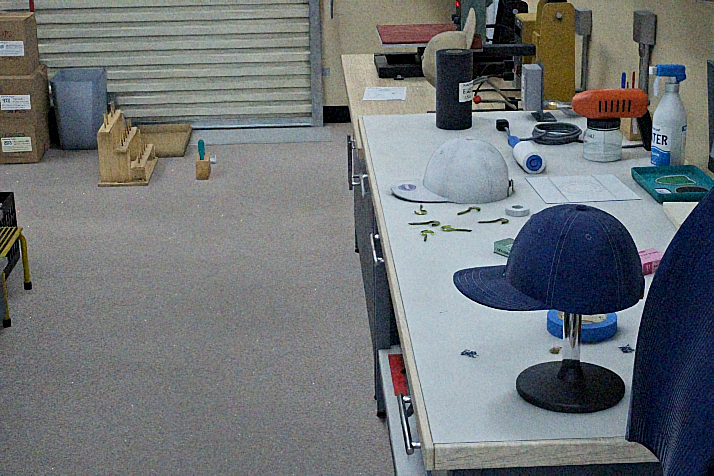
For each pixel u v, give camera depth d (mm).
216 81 7344
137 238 5505
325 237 5473
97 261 5229
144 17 7205
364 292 4836
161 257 5262
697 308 951
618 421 1777
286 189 6184
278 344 4376
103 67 7293
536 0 5178
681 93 3223
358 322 4552
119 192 6186
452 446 1717
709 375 942
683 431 957
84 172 6547
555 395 1820
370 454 3614
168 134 7281
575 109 3066
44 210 5923
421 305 2208
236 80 7350
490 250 2478
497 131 3396
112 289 4915
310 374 4137
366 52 7384
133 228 5640
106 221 5745
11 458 3629
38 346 4396
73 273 5096
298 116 7430
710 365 941
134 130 6618
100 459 3614
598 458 1730
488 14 6550
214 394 4007
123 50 7256
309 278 4993
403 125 3480
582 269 1728
